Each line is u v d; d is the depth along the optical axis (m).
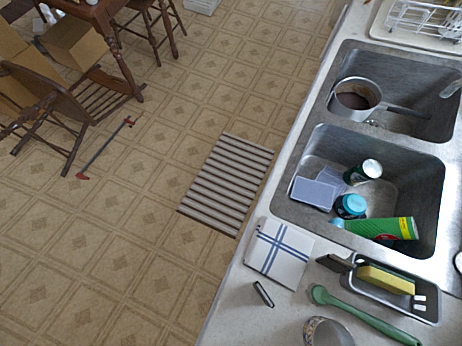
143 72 2.216
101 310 1.424
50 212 1.668
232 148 1.870
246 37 2.409
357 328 0.592
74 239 1.590
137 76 2.195
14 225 1.635
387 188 0.946
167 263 1.519
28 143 1.894
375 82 1.066
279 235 0.664
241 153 1.851
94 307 1.431
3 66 1.575
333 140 0.896
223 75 2.206
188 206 1.665
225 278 0.633
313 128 0.831
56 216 1.656
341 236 0.676
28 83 1.645
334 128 0.848
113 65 2.246
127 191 1.727
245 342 0.579
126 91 2.051
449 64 0.938
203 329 0.589
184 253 1.543
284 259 0.638
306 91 2.117
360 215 0.855
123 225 1.624
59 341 1.373
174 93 2.116
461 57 0.956
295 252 0.645
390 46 0.992
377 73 1.034
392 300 0.614
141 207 1.675
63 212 1.666
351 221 0.813
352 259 0.582
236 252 0.660
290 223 0.695
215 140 1.910
